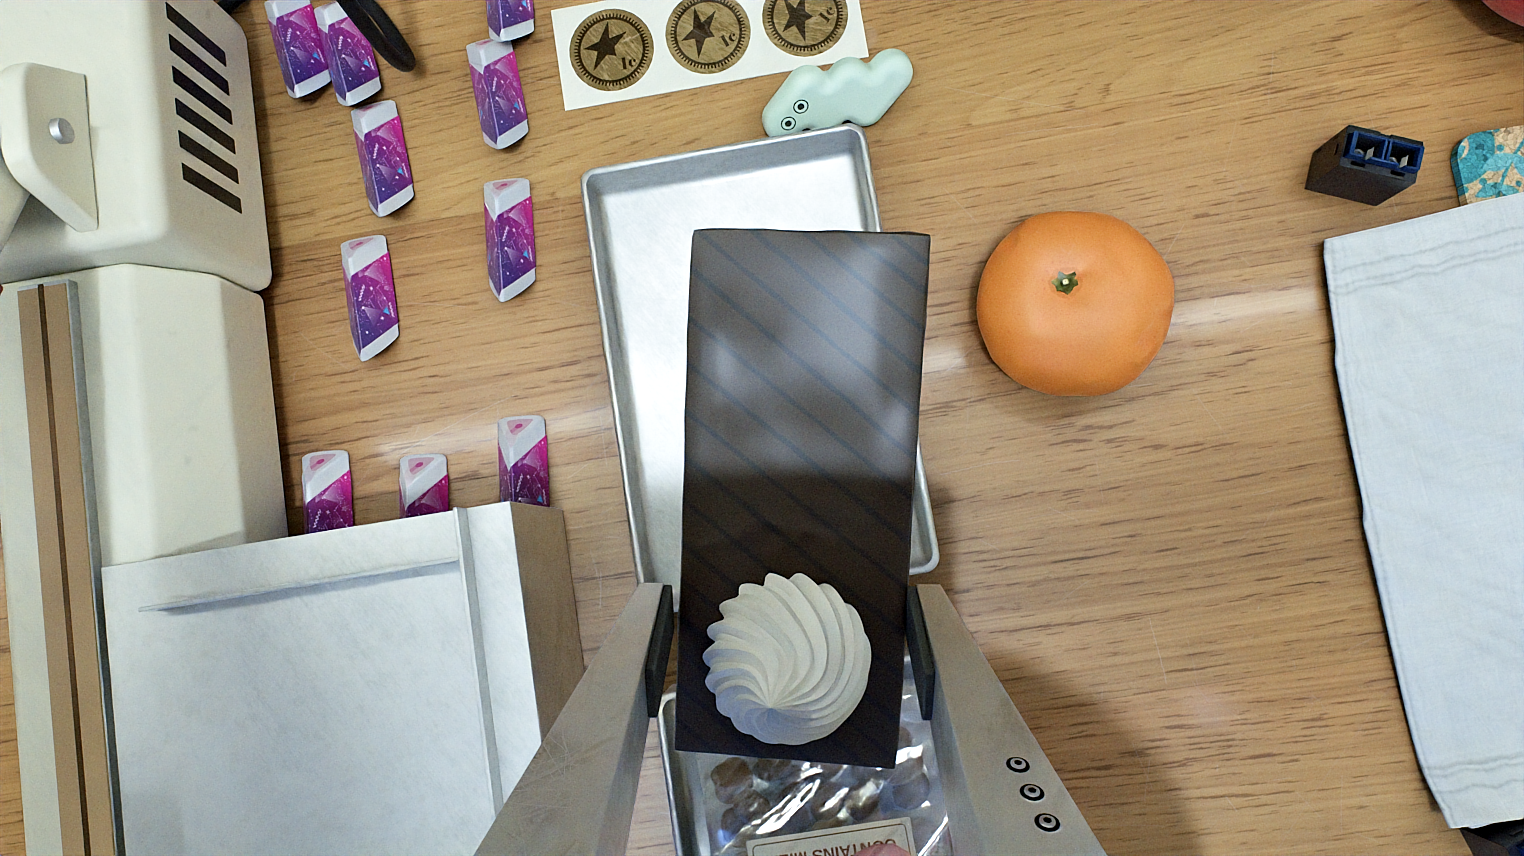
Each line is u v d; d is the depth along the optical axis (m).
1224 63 0.396
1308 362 0.383
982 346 0.390
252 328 0.386
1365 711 0.369
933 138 0.400
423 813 0.313
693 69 0.407
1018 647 0.378
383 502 0.397
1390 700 0.369
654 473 0.388
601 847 0.148
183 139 0.348
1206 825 0.368
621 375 0.386
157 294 0.349
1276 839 0.367
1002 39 0.402
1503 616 0.365
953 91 0.401
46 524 0.328
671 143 0.405
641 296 0.395
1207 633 0.375
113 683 0.322
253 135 0.400
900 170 0.399
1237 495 0.380
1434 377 0.375
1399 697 0.369
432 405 0.399
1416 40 0.393
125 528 0.333
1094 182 0.394
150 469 0.337
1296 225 0.389
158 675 0.322
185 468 0.346
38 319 0.335
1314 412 0.381
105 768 0.319
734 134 0.404
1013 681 0.377
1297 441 0.380
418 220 0.407
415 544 0.322
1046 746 0.374
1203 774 0.370
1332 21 0.396
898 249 0.208
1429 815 0.365
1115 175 0.394
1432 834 0.364
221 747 0.319
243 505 0.360
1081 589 0.379
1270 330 0.385
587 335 0.399
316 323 0.405
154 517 0.335
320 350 0.404
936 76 0.402
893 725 0.222
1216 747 0.371
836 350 0.212
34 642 0.331
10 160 0.300
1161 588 0.378
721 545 0.221
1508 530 0.366
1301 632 0.373
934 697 0.191
